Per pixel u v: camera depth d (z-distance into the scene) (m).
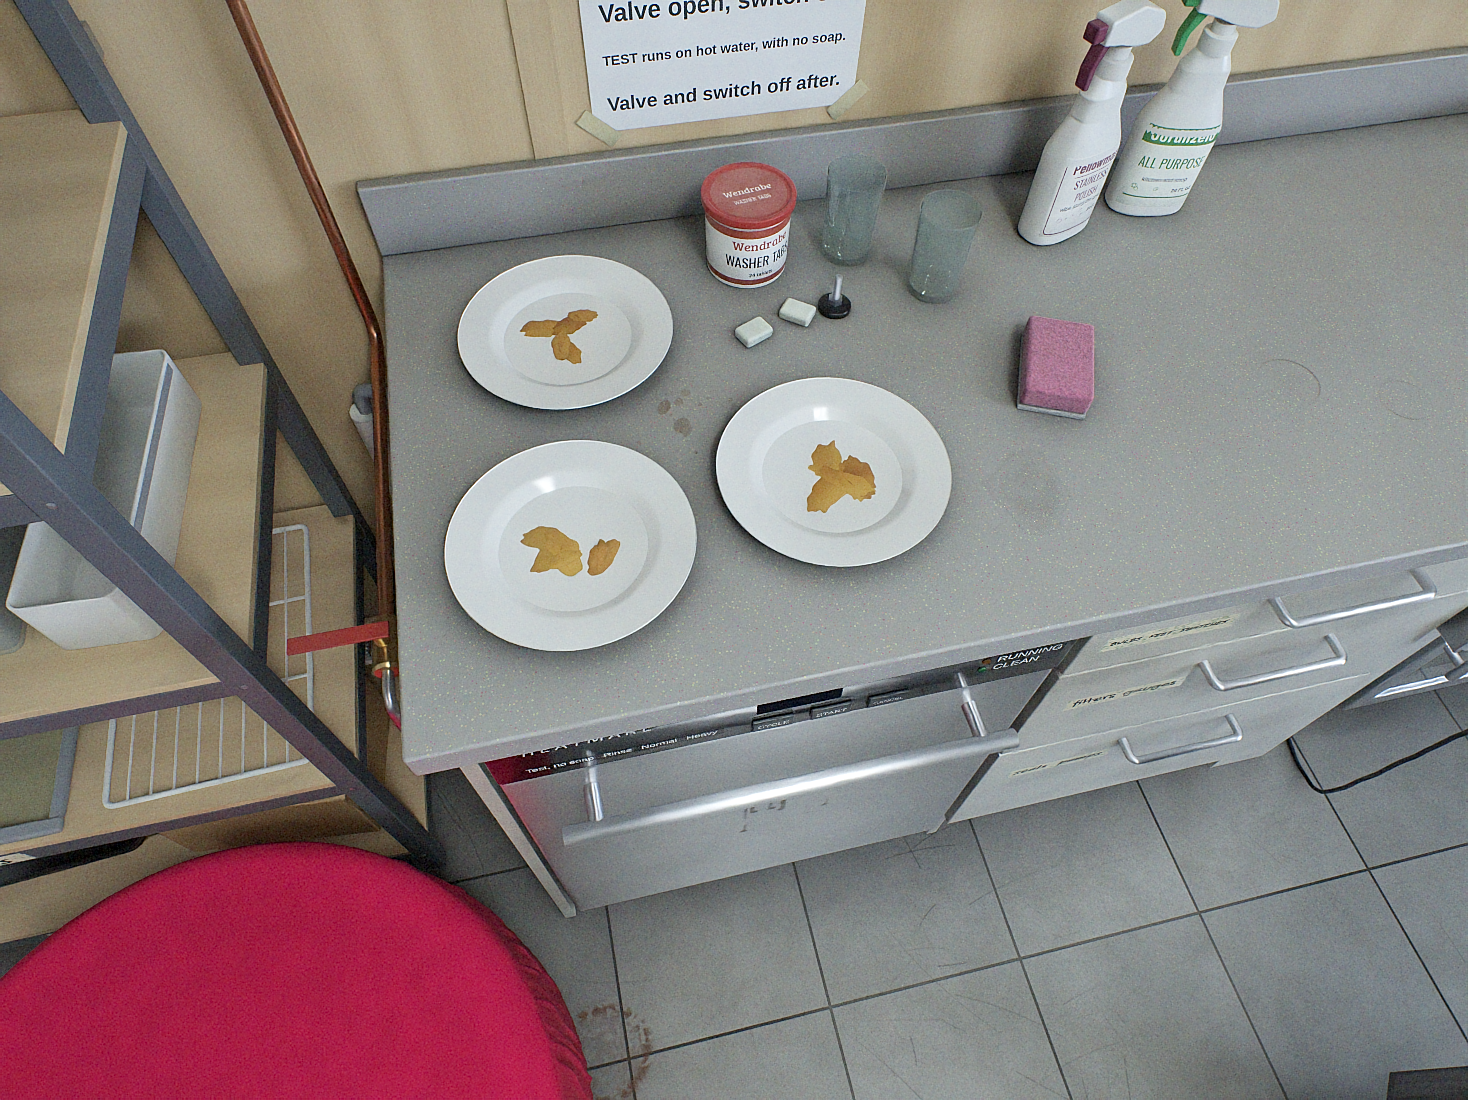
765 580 0.842
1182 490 0.906
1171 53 1.101
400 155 0.991
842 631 0.816
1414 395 0.980
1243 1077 1.439
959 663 0.894
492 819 1.631
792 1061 1.439
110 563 0.725
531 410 0.945
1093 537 0.875
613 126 1.016
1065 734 1.220
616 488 0.883
